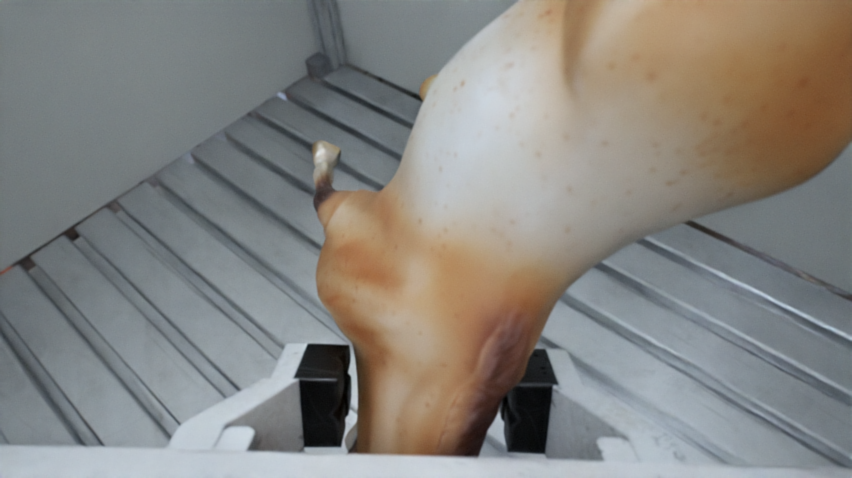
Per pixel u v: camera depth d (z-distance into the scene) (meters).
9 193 0.399
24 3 0.351
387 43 0.509
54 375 0.362
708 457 0.300
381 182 0.456
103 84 0.413
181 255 0.421
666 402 0.321
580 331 0.354
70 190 0.433
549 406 0.113
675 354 0.340
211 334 0.374
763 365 0.331
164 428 0.346
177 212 0.451
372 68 0.549
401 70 0.521
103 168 0.445
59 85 0.390
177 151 0.490
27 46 0.364
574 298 0.373
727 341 0.343
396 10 0.473
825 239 0.345
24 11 0.353
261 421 0.104
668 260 0.385
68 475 0.074
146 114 0.451
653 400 0.322
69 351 0.373
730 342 0.343
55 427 0.339
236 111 0.518
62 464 0.076
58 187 0.425
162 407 0.355
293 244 0.419
